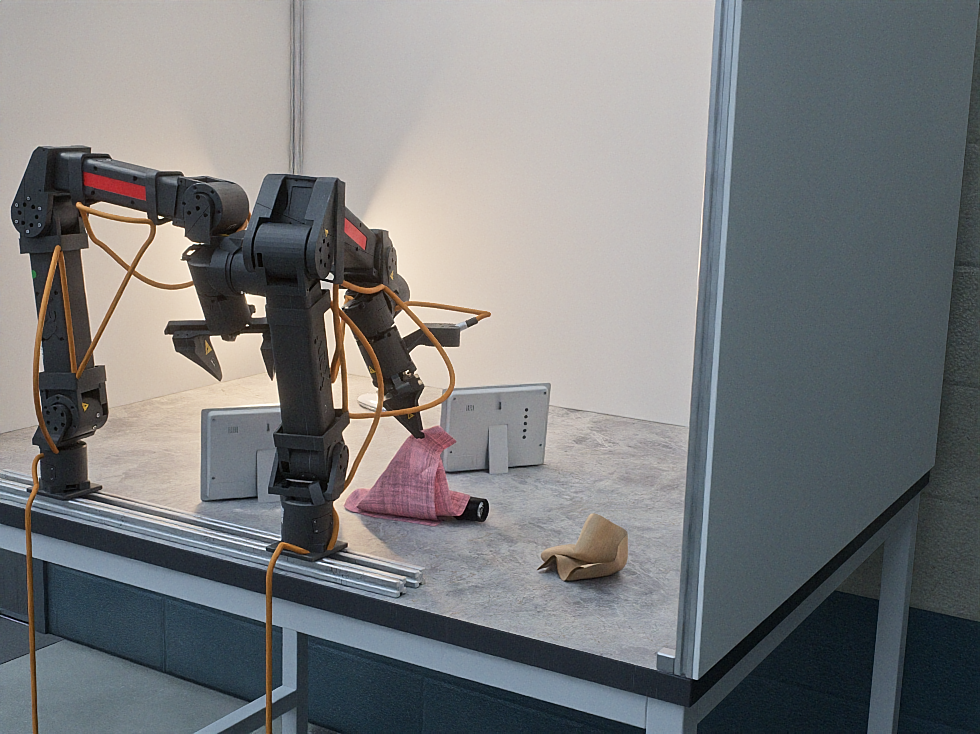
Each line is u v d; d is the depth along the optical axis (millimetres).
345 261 1655
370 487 1950
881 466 1865
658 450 2216
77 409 1750
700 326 1267
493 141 2503
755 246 1311
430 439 1799
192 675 3419
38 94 2168
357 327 1569
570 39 2393
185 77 2447
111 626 3560
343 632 1560
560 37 2402
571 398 2498
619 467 2103
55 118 2204
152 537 1699
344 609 1541
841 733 2499
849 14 1481
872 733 2241
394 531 1753
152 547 1686
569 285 2466
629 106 2354
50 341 1752
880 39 1599
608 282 2425
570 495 1942
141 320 2428
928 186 1900
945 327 2115
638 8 2319
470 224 2555
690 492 1297
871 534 1889
